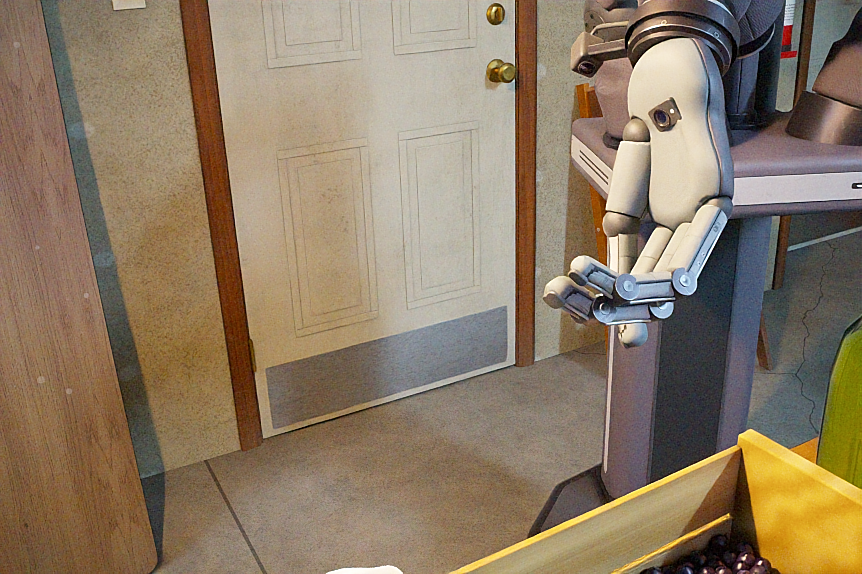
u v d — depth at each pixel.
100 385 1.729
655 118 0.477
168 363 2.117
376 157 2.213
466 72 2.260
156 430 2.158
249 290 2.161
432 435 2.323
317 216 2.184
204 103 1.944
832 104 1.099
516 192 2.461
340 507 2.040
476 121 2.319
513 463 2.183
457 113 2.286
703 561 0.663
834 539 0.608
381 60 2.134
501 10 2.215
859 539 0.588
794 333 2.810
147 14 1.836
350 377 2.390
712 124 0.456
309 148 2.113
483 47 2.260
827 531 0.612
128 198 1.942
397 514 2.006
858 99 1.086
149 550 1.824
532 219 2.501
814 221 3.521
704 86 0.454
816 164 1.047
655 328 1.446
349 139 2.161
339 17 2.044
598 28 0.581
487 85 2.303
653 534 0.645
